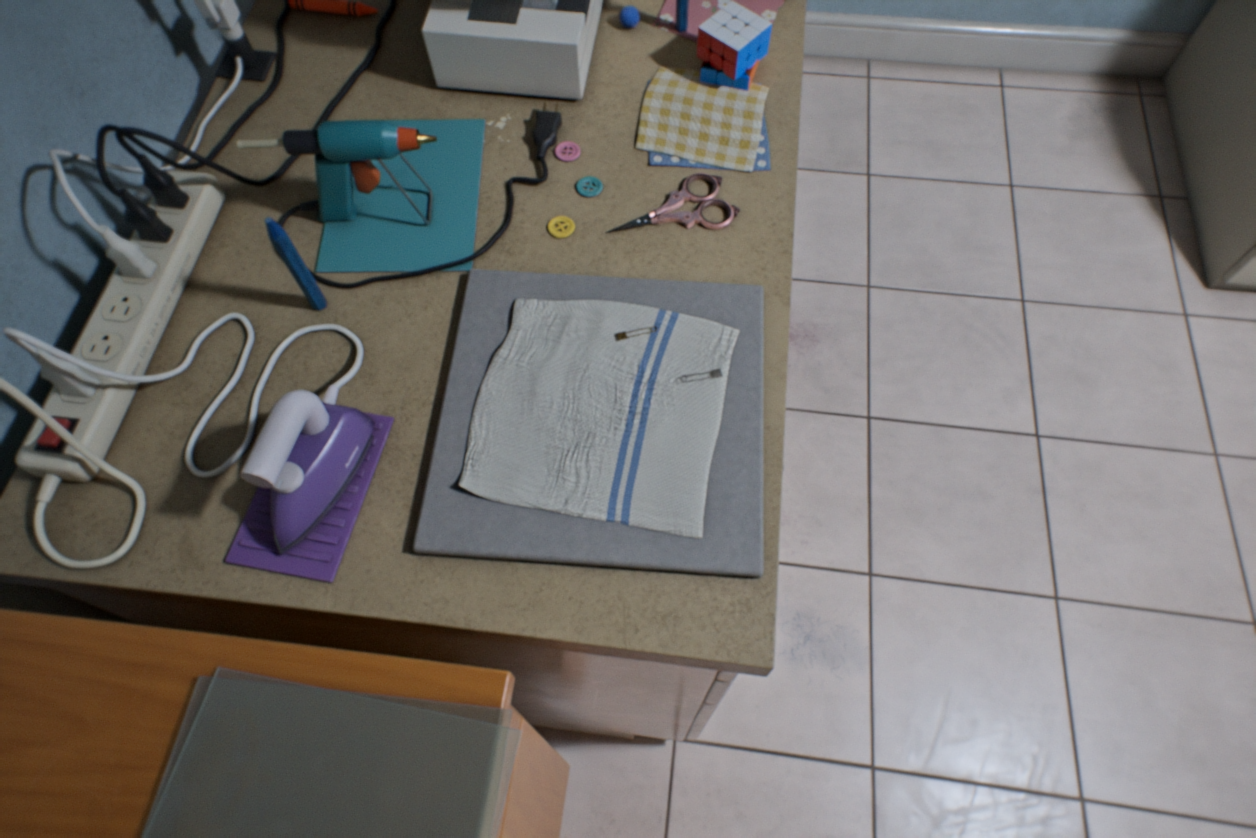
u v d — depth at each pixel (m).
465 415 0.697
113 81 0.810
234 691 0.569
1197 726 1.304
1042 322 1.650
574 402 0.700
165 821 0.533
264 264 0.787
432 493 0.664
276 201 0.823
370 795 0.538
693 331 0.732
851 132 1.893
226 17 0.842
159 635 0.587
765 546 0.653
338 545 0.655
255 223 0.810
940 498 1.480
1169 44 1.888
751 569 0.632
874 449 1.526
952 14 1.891
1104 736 1.297
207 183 0.795
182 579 0.647
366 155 0.726
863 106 1.930
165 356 0.741
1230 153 1.664
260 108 0.882
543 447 0.681
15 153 0.708
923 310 1.666
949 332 1.641
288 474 0.629
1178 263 1.711
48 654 0.582
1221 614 1.382
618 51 0.918
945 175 1.830
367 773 0.544
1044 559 1.427
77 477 0.671
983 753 1.287
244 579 0.646
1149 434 1.534
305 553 0.650
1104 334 1.635
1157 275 1.698
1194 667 1.344
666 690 0.827
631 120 0.870
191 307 0.765
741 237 0.796
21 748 0.555
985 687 1.331
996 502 1.475
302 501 0.639
